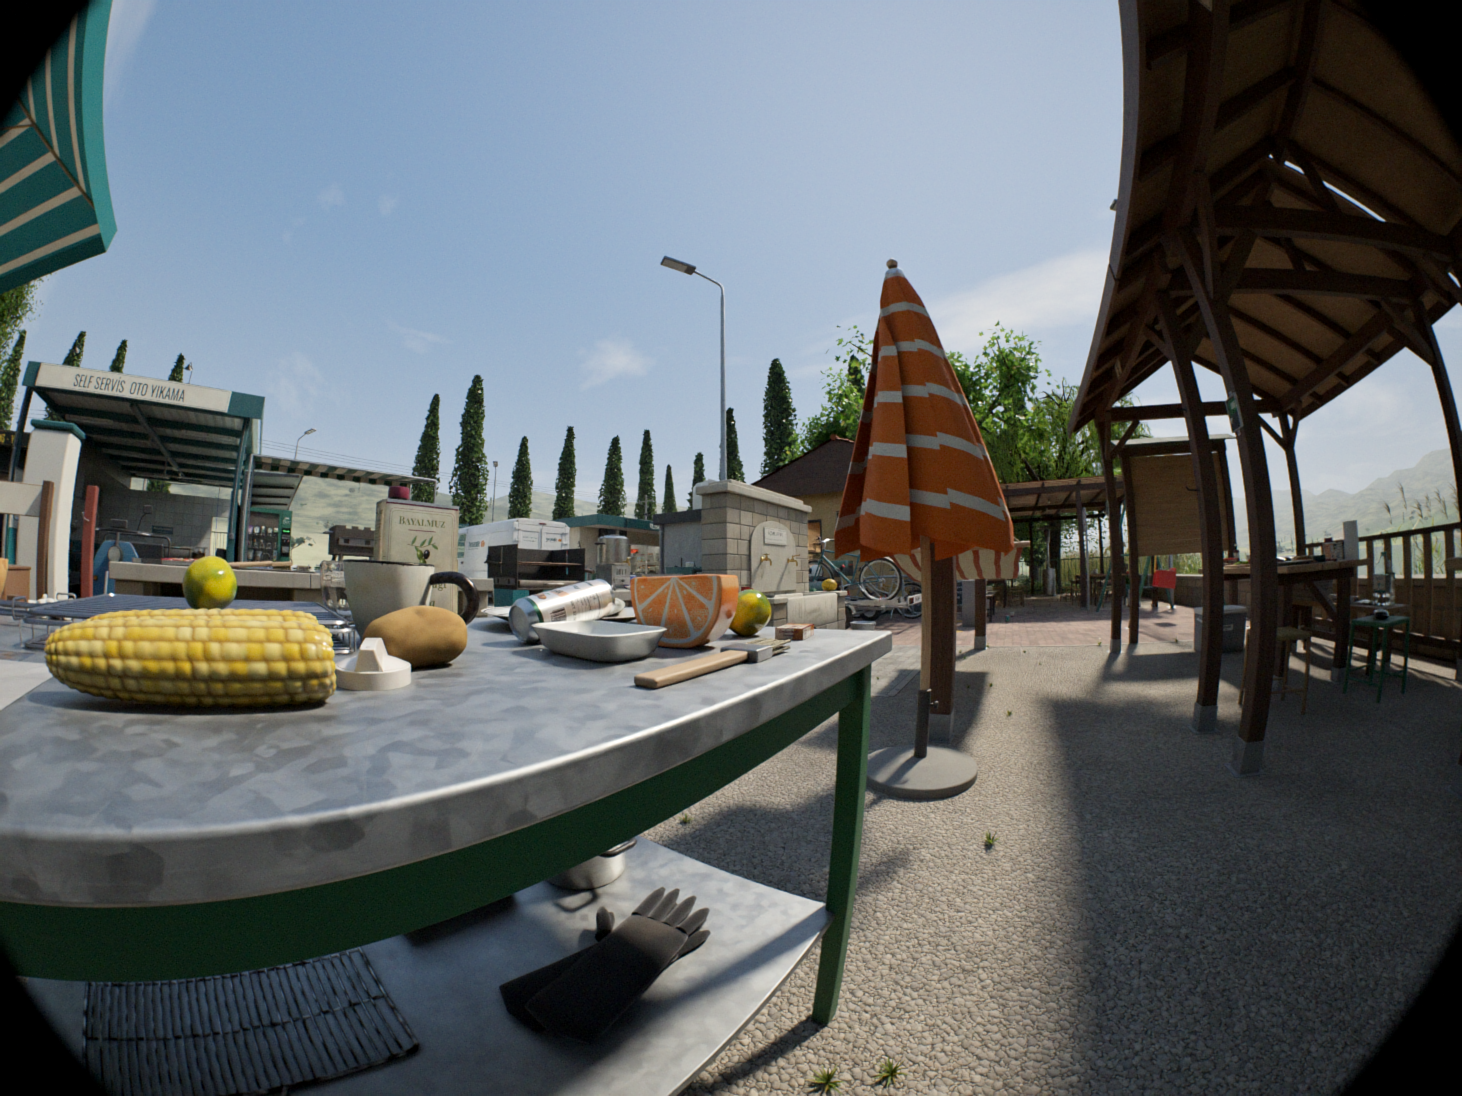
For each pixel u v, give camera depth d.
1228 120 0.538
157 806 0.052
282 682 0.161
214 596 0.264
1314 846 0.338
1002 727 1.994
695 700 0.276
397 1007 0.255
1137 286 1.707
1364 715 0.612
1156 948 0.411
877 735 2.118
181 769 0.076
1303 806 0.495
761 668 0.377
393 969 0.313
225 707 0.141
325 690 0.184
